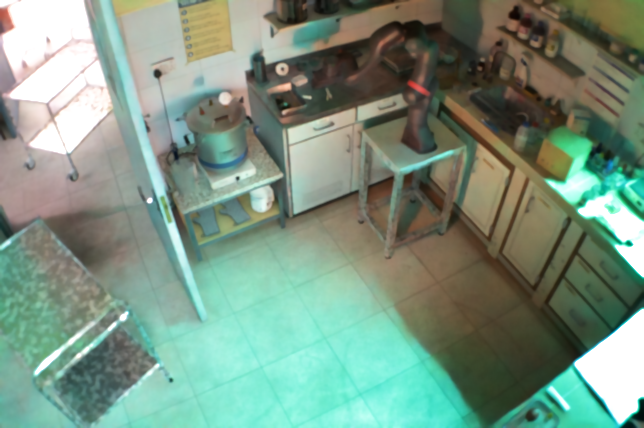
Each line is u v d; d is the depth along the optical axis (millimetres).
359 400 2630
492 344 2831
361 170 3144
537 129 2782
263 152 3241
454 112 3002
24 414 2512
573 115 2651
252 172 3057
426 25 3583
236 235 3432
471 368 2734
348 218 3522
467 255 3283
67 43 3959
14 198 3728
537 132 2657
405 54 3257
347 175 3414
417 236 3255
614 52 2264
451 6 3466
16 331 2062
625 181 2485
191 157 3225
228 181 3011
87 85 4378
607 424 1607
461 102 2956
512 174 2795
